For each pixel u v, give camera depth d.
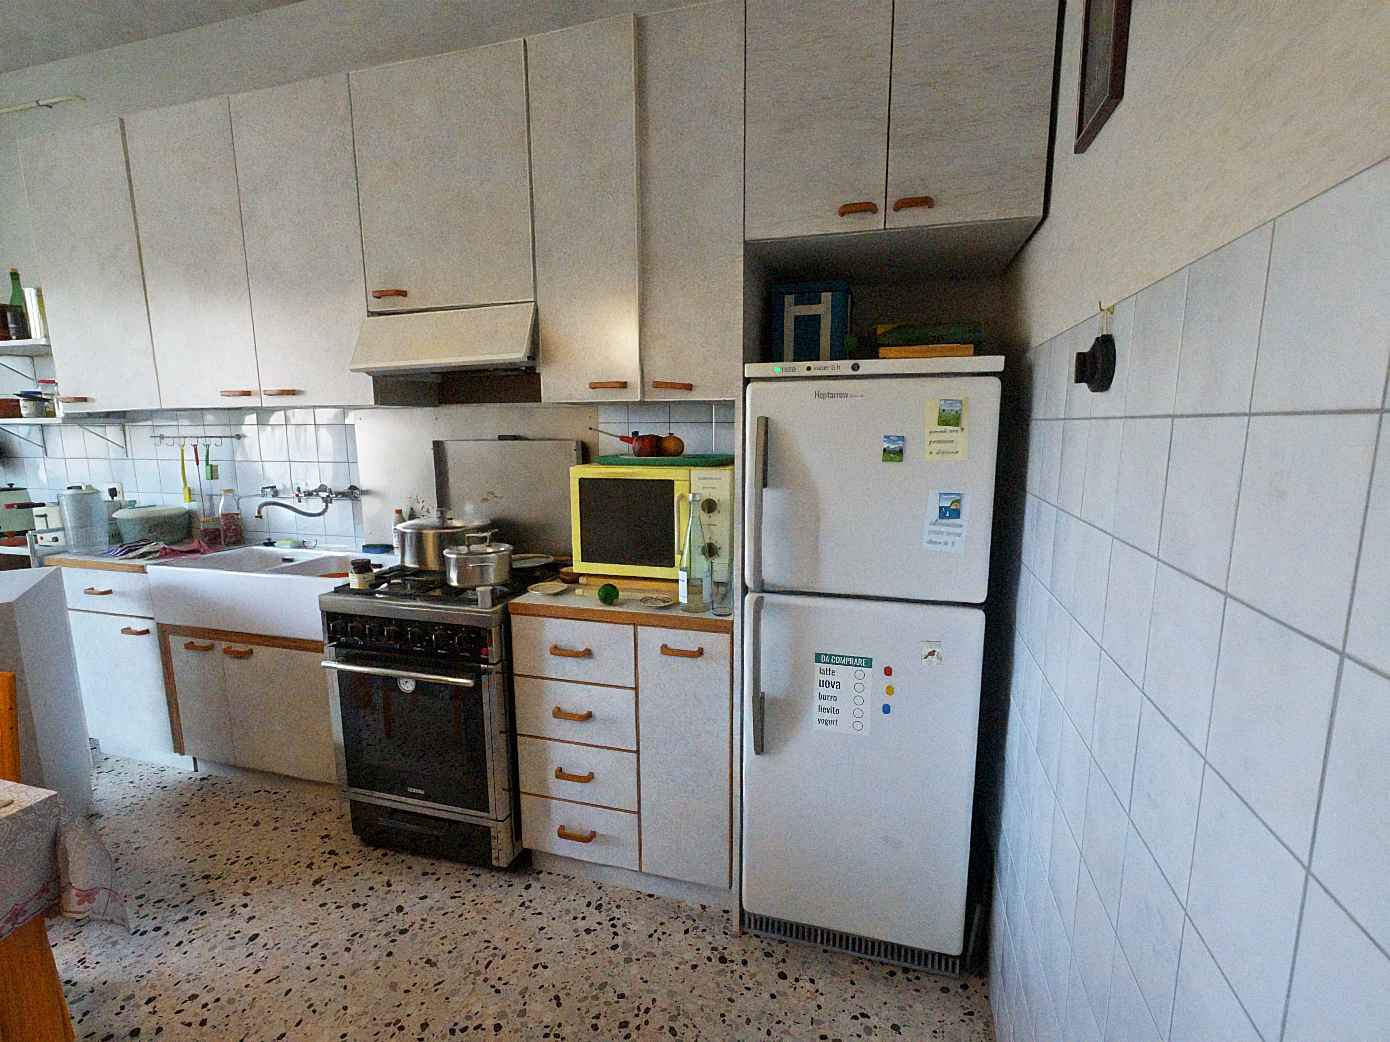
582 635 1.756
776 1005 1.517
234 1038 1.441
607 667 1.749
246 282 2.182
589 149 1.769
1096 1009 0.811
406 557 2.115
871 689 1.491
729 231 1.707
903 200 1.321
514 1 2.109
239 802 2.345
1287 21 0.506
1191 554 0.611
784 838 1.611
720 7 1.629
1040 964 1.089
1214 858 0.546
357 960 1.650
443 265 1.961
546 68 1.776
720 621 1.627
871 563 1.447
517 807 1.924
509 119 1.832
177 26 2.471
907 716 1.477
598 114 1.746
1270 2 0.531
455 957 1.658
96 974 1.611
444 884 1.922
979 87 1.285
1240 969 0.501
